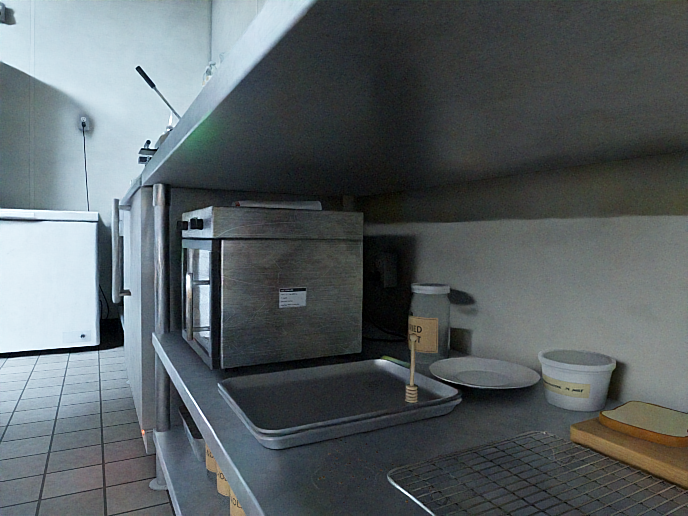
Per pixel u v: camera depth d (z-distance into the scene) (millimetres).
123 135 3465
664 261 768
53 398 2029
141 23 3491
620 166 833
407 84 444
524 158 831
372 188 1360
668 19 302
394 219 1467
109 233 3447
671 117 540
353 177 1124
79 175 3339
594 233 878
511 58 376
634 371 812
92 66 3349
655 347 781
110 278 3461
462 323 1198
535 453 562
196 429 1181
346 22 318
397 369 894
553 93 463
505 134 646
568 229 927
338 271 1032
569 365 743
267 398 764
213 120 590
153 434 1341
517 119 565
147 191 1372
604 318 861
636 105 496
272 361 967
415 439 641
